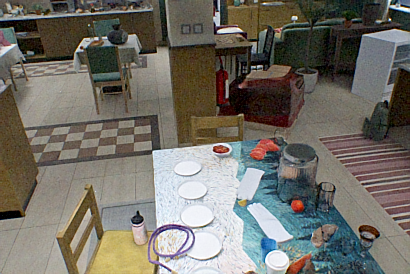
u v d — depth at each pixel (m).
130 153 3.739
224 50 4.665
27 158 3.095
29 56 6.953
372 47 4.432
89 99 5.148
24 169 3.002
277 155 2.184
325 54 5.454
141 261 1.832
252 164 2.107
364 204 2.864
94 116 4.612
